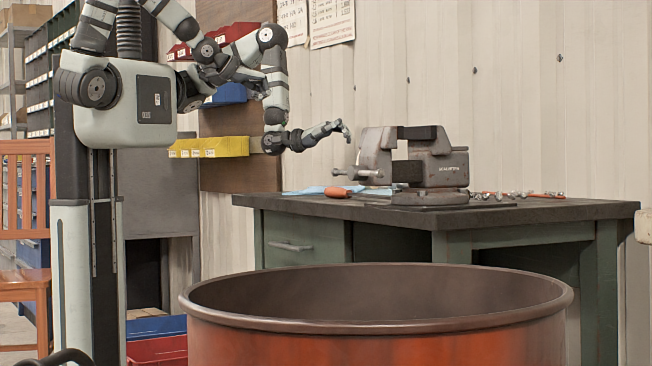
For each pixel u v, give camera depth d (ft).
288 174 10.413
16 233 13.605
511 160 6.774
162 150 13.038
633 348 5.744
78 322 7.923
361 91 8.801
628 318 5.773
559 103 6.388
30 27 21.277
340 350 2.930
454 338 2.950
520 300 3.982
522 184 6.690
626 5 5.697
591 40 6.001
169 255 14.737
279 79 8.113
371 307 4.385
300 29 9.950
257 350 3.047
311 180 10.024
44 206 13.709
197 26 7.408
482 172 7.101
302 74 10.017
